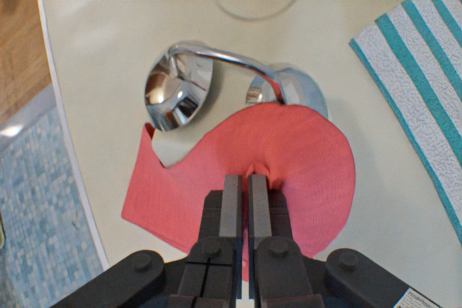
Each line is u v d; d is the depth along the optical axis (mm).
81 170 290
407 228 231
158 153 182
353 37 248
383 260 231
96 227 278
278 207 116
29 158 1315
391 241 232
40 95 1353
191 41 154
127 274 82
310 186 122
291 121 126
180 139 158
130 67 298
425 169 231
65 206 1241
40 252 1232
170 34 296
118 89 296
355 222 240
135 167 269
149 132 267
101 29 312
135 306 78
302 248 138
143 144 256
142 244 268
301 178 120
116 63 302
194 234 251
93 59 308
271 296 75
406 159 240
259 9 284
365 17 265
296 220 130
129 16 308
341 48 265
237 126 137
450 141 217
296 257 86
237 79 156
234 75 157
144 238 269
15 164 1327
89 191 285
